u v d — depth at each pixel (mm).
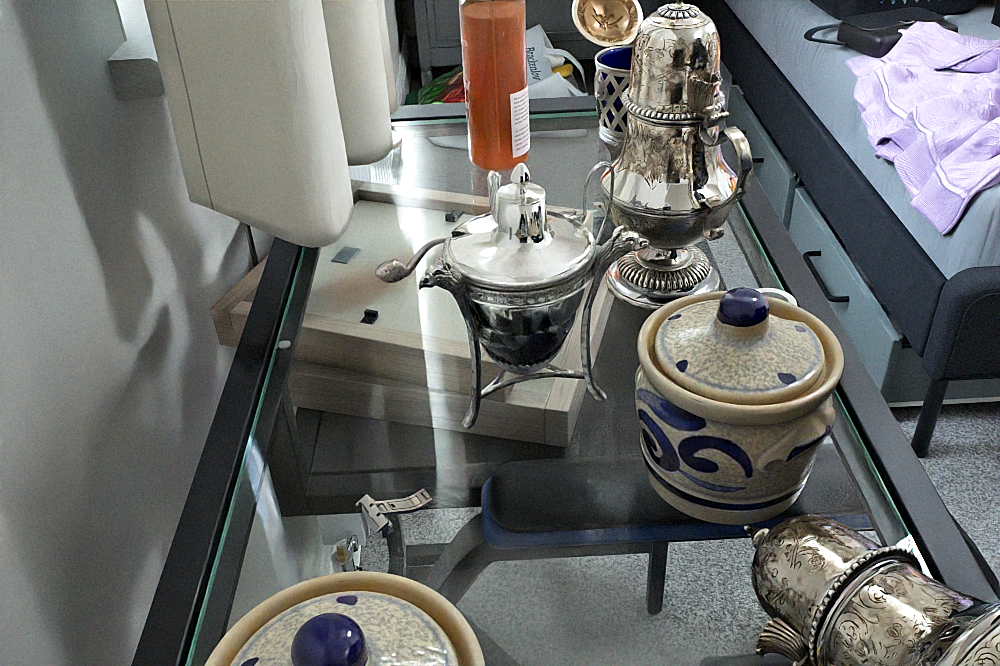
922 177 1356
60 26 567
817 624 328
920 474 440
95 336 595
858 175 1579
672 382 388
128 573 626
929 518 417
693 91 489
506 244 444
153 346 695
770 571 355
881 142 1448
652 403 408
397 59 2746
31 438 507
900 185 1444
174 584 405
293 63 468
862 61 1647
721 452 389
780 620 349
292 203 515
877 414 476
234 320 687
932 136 1339
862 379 499
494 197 486
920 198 1342
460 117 824
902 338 1446
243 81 489
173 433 727
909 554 340
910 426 1556
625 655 367
